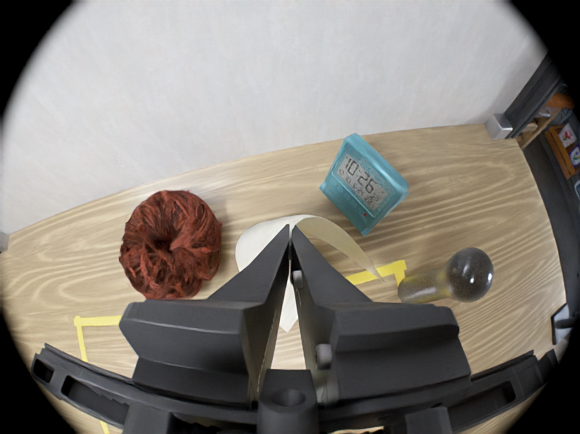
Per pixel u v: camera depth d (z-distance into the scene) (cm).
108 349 29.5
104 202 37.0
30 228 35.9
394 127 38.7
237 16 17.8
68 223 36.0
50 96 16.9
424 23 20.2
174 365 5.5
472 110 36.4
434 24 20.3
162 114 26.2
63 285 32.4
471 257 17.6
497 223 34.3
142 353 5.4
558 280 30.2
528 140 90.7
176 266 28.0
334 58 24.5
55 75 15.2
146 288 29.2
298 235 11.3
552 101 53.3
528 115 31.7
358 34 21.7
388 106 33.6
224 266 33.6
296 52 23.0
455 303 30.9
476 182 36.7
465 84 30.0
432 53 24.5
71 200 34.8
